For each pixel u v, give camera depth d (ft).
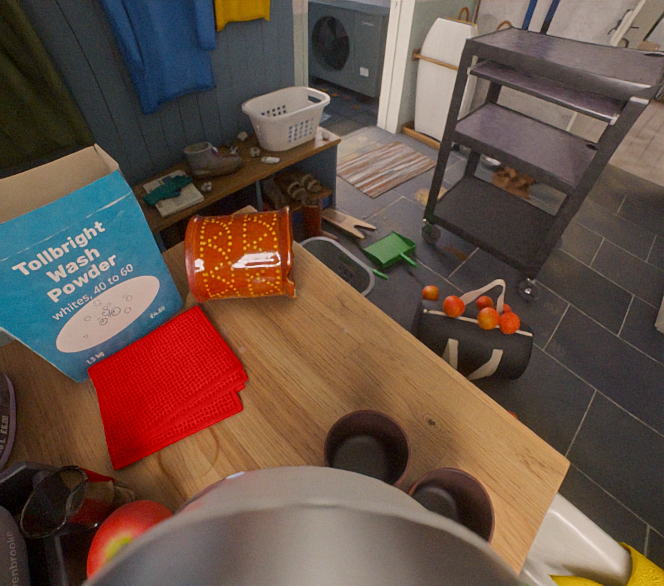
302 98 5.739
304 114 5.144
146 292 1.386
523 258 5.323
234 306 1.645
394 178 7.701
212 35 3.983
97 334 1.274
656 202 7.923
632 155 9.692
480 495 0.938
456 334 4.240
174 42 3.796
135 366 1.366
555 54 3.731
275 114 6.020
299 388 1.393
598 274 6.062
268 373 1.429
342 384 1.412
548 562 1.415
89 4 3.284
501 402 4.396
